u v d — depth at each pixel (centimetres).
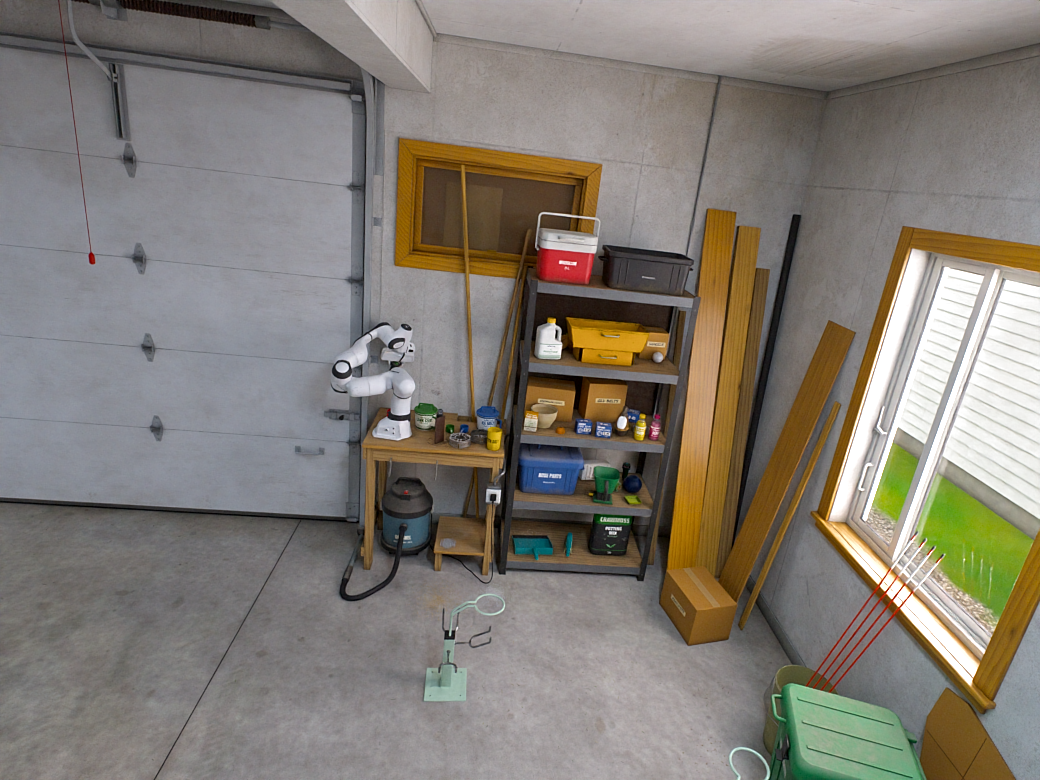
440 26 307.7
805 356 351.4
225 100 323.2
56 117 319.8
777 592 359.8
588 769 261.9
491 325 380.8
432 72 331.1
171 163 331.3
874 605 274.1
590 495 376.6
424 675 299.3
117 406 374.2
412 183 348.9
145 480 391.9
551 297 371.6
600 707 293.4
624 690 304.9
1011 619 203.0
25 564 340.0
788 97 349.4
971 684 214.9
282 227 346.7
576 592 372.5
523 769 258.4
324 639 313.7
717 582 357.5
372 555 374.4
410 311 373.9
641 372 342.8
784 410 370.2
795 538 345.2
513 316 379.9
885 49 245.1
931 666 237.9
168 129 325.7
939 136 258.4
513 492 361.7
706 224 365.8
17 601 313.9
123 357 364.3
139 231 341.5
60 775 234.1
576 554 393.0
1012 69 223.8
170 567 351.4
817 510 322.7
